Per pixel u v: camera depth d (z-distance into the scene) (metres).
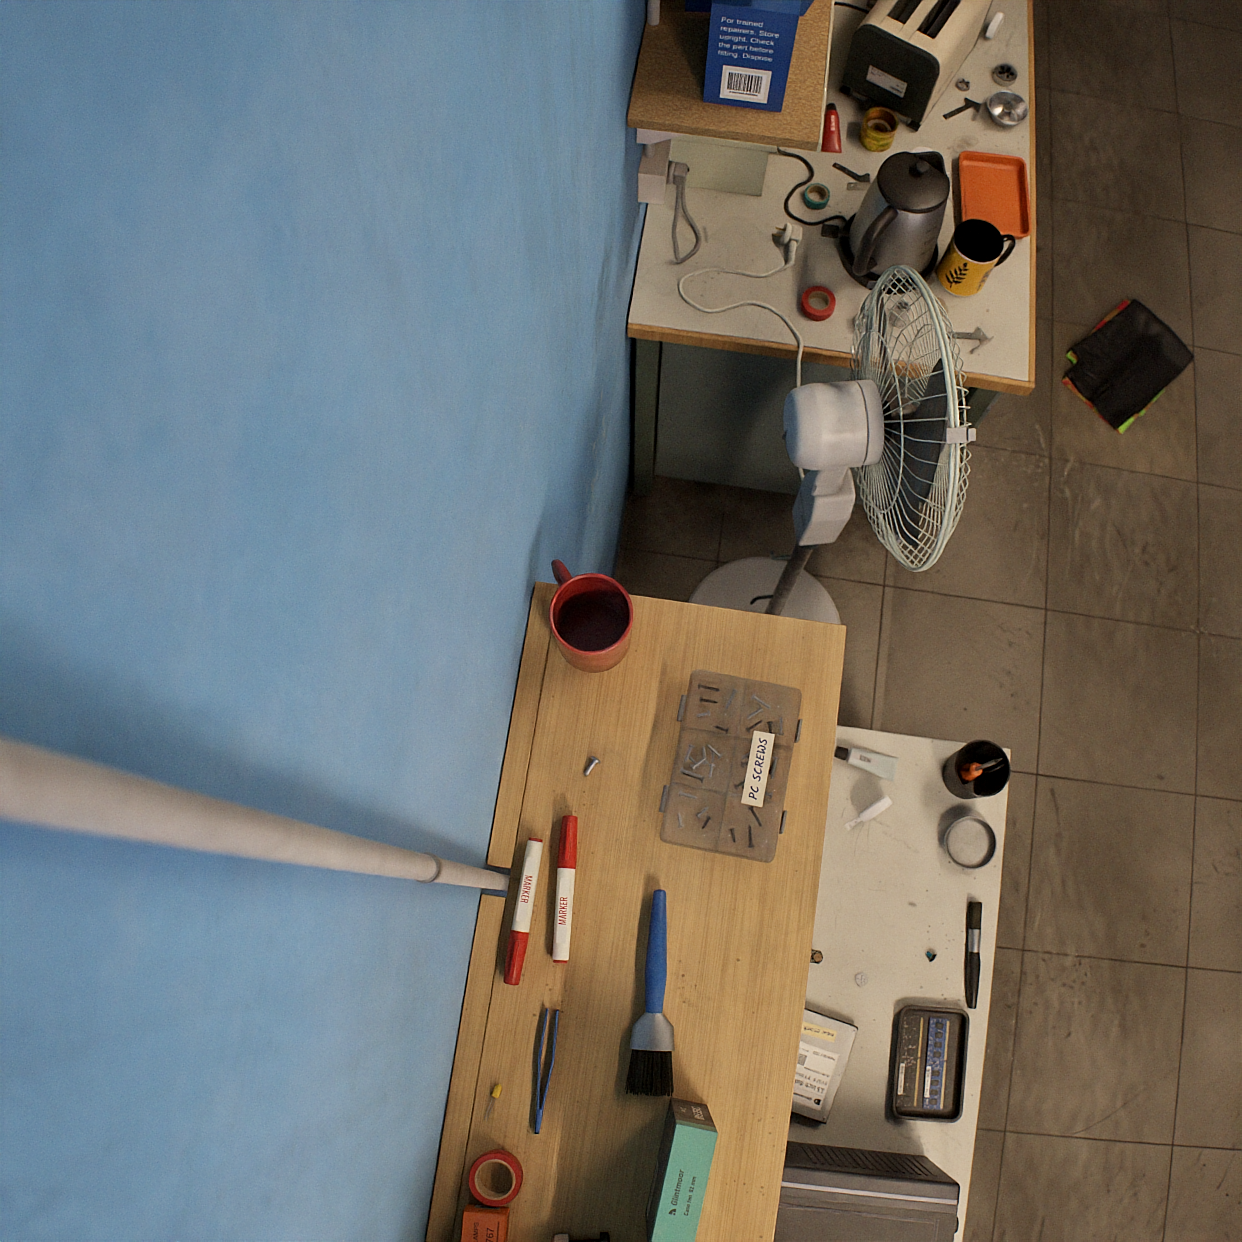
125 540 0.271
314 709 0.452
